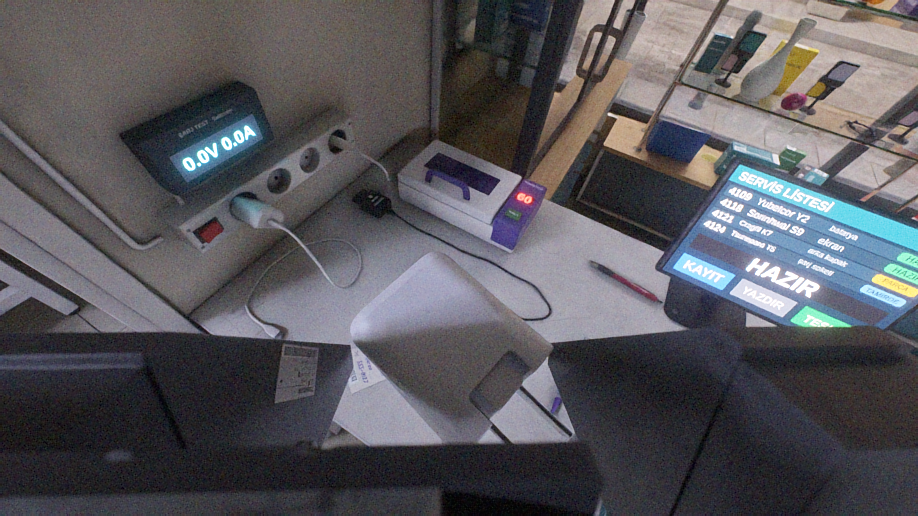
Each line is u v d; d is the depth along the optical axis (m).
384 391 0.454
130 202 0.367
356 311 0.519
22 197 0.287
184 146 0.360
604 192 1.902
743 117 3.005
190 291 0.480
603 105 1.150
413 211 0.653
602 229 0.673
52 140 0.295
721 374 0.050
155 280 0.429
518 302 0.556
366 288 0.544
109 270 0.370
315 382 0.100
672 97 3.102
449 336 0.123
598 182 1.840
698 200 1.674
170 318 0.460
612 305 0.570
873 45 4.223
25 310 1.411
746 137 2.806
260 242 0.551
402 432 0.427
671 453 0.062
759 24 4.586
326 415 0.108
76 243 0.334
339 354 0.121
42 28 0.263
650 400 0.068
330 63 0.511
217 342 0.058
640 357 0.072
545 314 0.547
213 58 0.373
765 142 2.789
